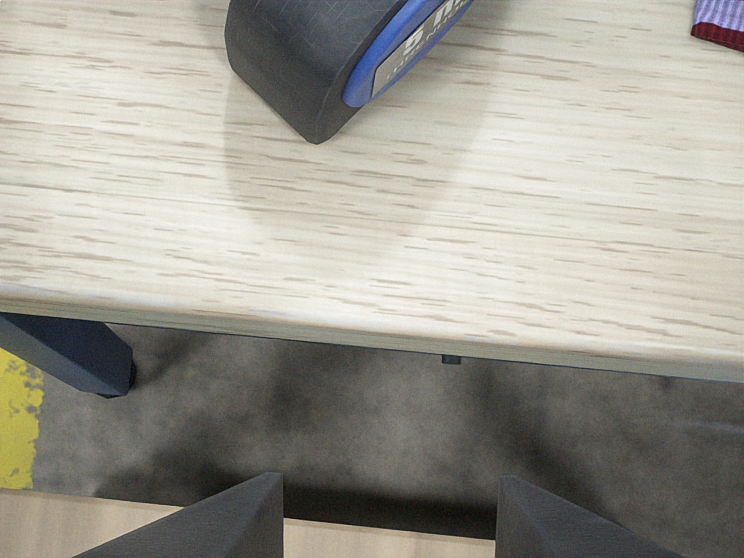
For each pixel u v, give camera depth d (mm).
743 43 380
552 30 382
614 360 382
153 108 377
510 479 140
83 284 369
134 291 369
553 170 377
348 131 377
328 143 376
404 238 373
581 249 373
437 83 379
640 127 379
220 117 377
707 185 377
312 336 391
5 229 371
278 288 370
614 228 375
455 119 378
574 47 382
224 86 378
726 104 380
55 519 367
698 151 378
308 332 384
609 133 378
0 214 371
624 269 373
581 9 384
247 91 378
